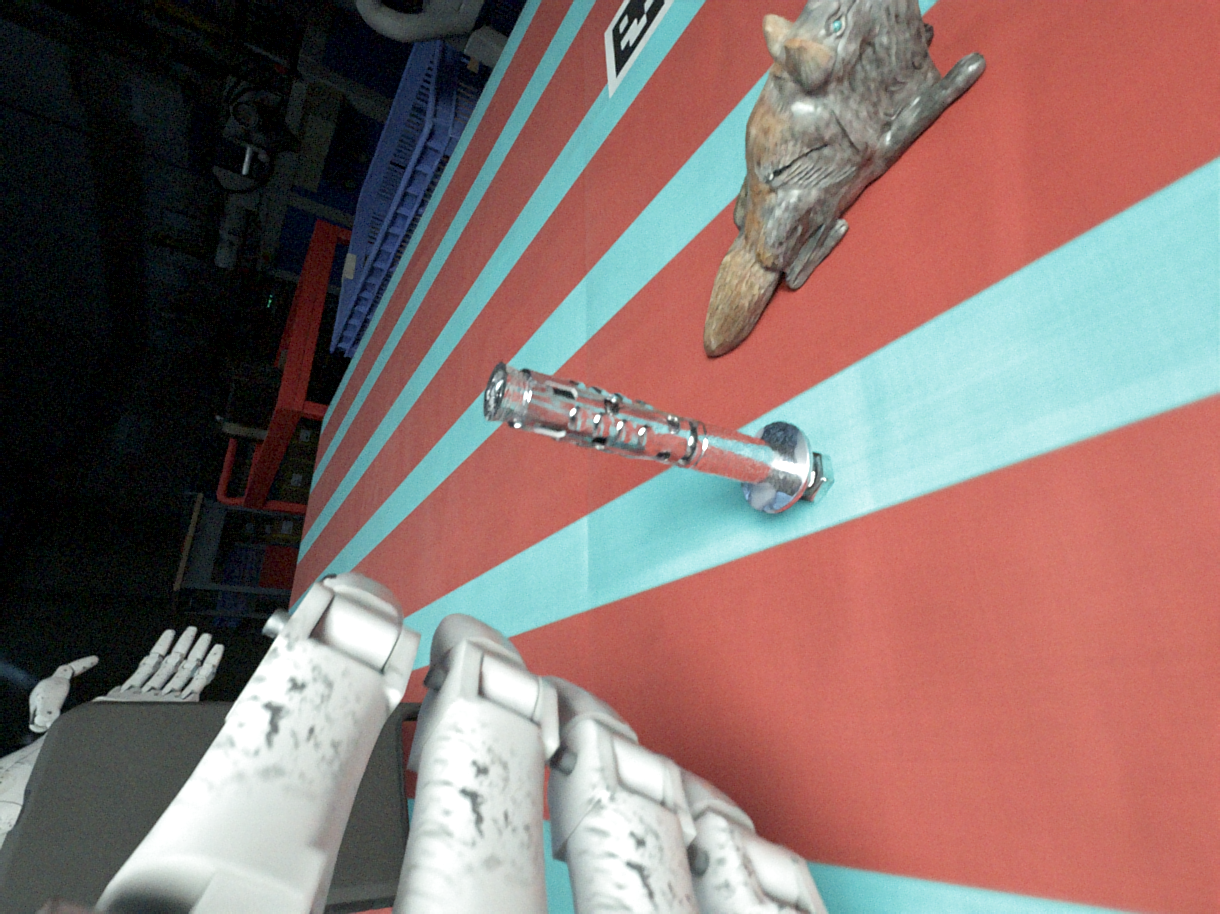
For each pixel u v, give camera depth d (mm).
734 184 233
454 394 489
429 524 474
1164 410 111
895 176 171
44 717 577
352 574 95
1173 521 107
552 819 81
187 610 3406
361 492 731
